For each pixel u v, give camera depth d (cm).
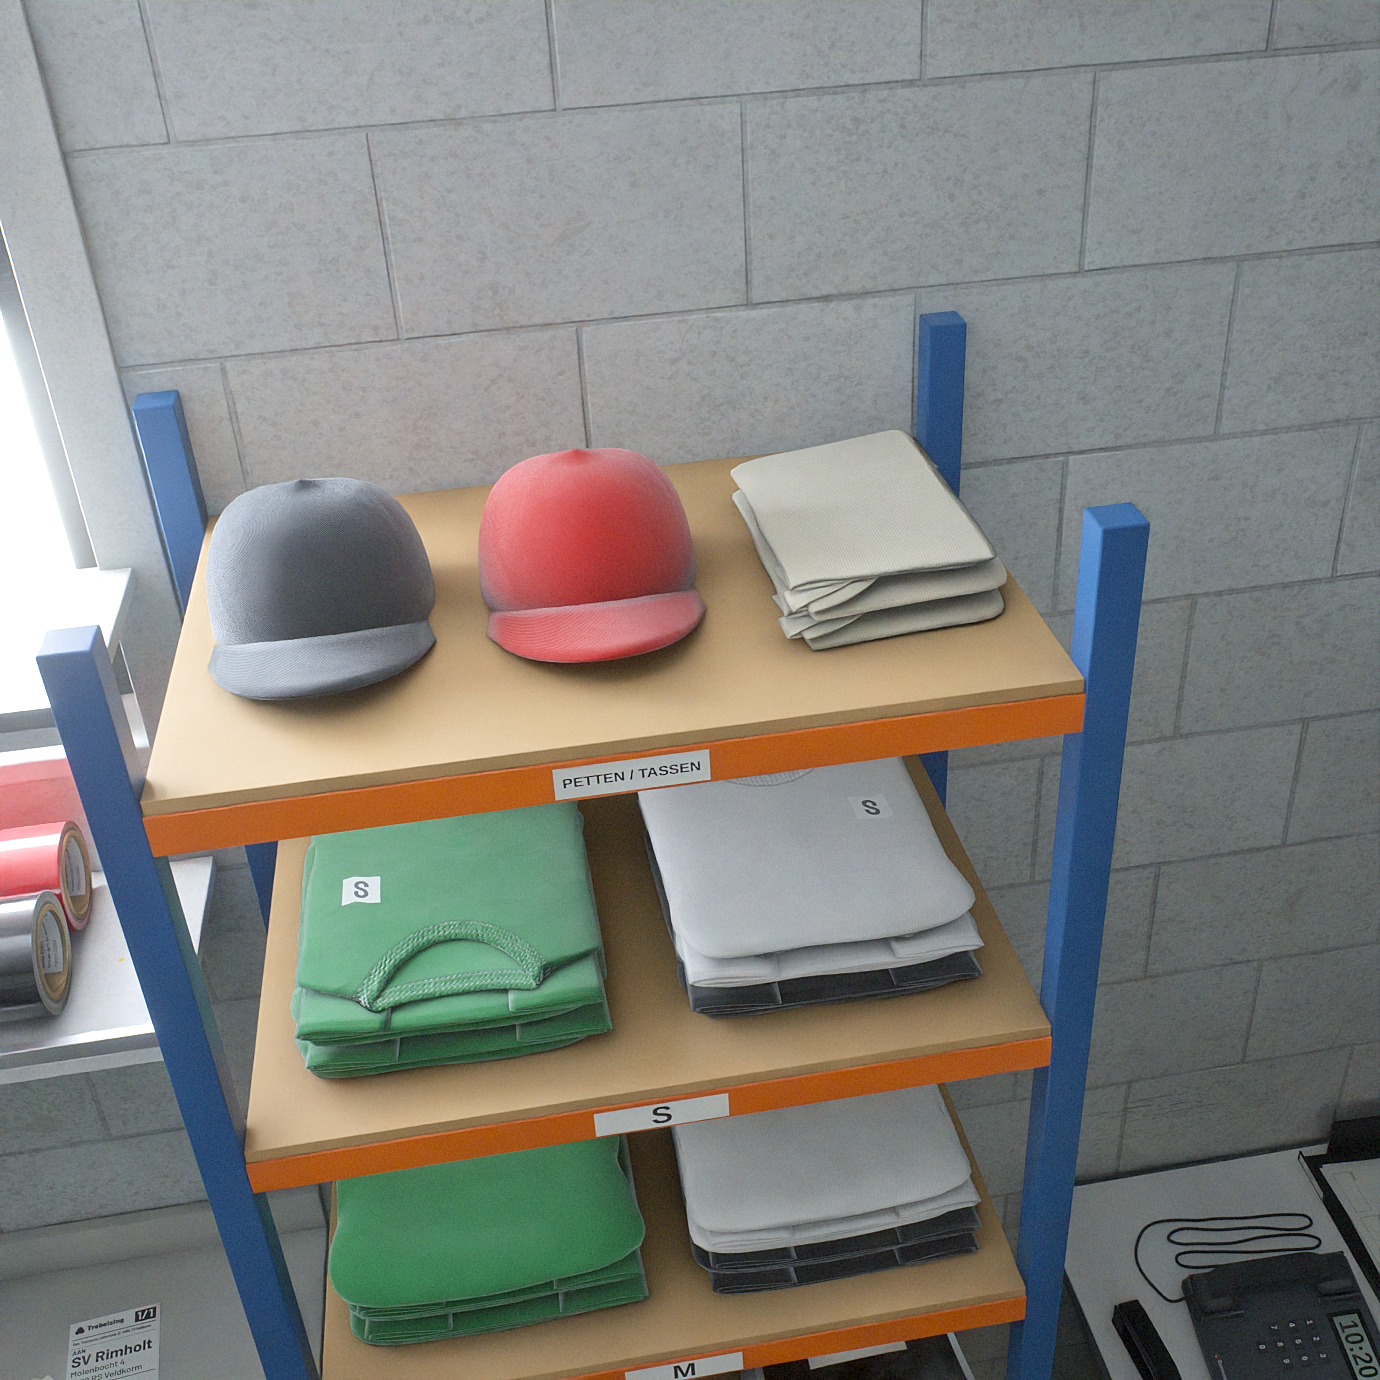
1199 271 145.4
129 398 135.1
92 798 103.0
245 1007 172.0
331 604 114.3
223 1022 172.6
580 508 116.2
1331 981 199.0
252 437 138.7
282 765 106.9
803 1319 145.8
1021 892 182.2
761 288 139.3
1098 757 115.3
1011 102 134.4
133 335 132.3
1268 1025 201.4
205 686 116.1
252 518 115.3
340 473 141.8
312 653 113.0
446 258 133.3
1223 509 159.4
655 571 118.8
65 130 123.2
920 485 128.5
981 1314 148.2
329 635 114.9
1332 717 176.2
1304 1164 208.6
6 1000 135.6
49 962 144.0
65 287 128.2
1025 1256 146.8
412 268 133.3
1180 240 143.5
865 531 122.2
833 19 128.4
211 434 137.9
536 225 133.1
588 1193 147.4
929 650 115.8
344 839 144.8
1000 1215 212.4
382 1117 124.4
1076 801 117.2
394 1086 127.2
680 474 143.9
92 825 104.1
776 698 111.2
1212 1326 187.9
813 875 135.0
